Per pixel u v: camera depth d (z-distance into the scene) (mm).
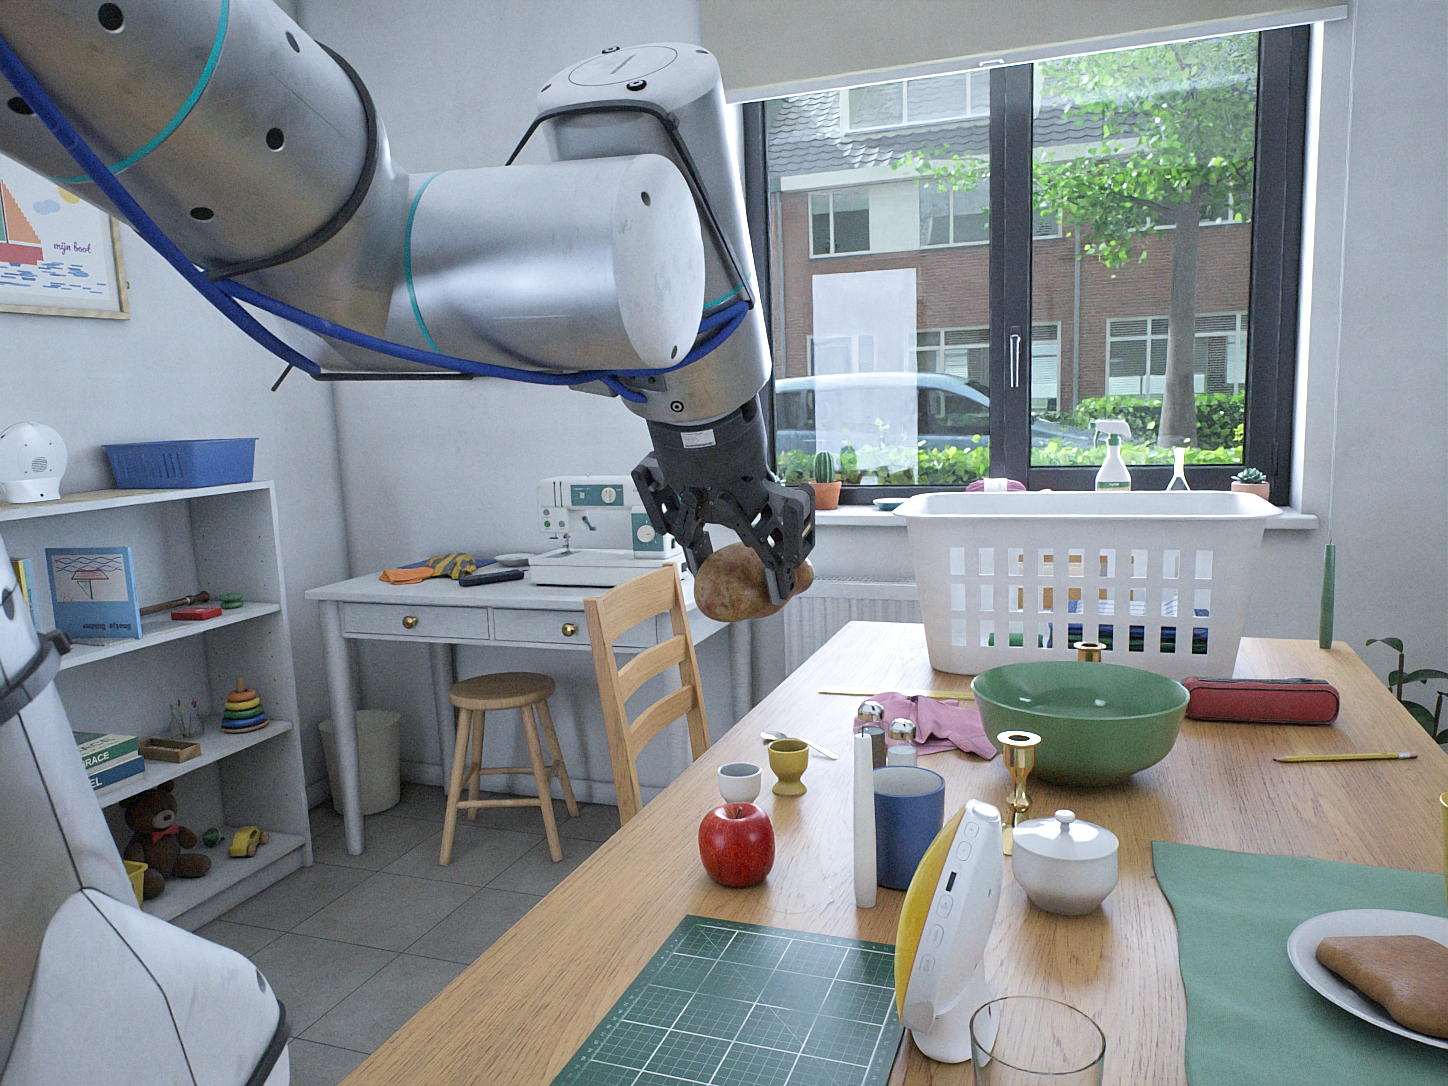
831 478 2852
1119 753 1147
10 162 2318
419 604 2690
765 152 2915
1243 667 1697
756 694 2963
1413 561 2350
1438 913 902
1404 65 2211
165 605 2640
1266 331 2513
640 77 515
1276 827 1090
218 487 2515
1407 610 2370
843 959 861
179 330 2760
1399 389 2307
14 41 303
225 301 420
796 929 918
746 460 667
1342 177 2281
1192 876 982
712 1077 718
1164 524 1544
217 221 393
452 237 482
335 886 2704
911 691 1619
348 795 2862
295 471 3162
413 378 547
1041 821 964
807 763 1226
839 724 1481
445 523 3237
